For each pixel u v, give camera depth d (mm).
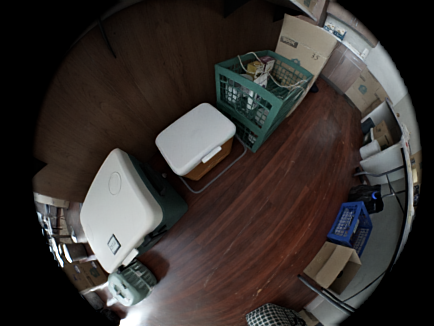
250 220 662
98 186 282
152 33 186
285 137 831
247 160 772
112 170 304
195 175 600
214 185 723
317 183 727
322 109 966
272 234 632
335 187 714
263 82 446
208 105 543
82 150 254
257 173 748
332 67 882
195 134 493
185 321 310
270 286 498
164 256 568
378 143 550
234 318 366
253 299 458
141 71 304
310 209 672
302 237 614
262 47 655
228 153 752
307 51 338
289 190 715
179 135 492
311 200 691
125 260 229
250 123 567
